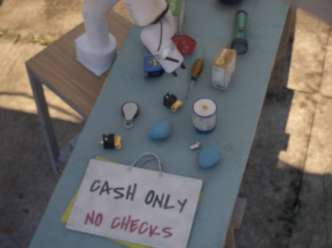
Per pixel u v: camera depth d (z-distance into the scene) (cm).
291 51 354.3
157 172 213.2
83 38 249.8
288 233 288.6
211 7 260.4
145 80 238.5
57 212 206.7
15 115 333.4
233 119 226.7
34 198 303.5
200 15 257.9
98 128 226.1
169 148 220.2
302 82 340.9
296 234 288.4
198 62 238.6
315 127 323.3
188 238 200.0
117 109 230.8
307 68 346.6
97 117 229.0
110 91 235.9
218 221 203.2
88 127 226.5
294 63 349.0
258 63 241.9
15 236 291.8
